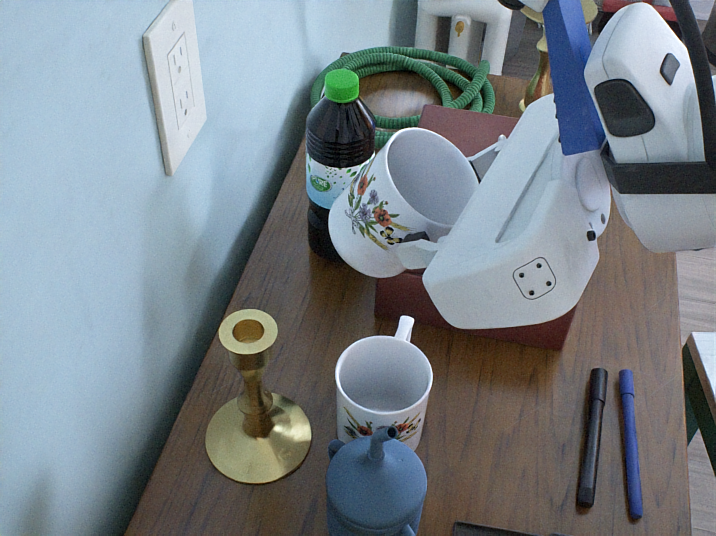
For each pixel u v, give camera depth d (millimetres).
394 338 662
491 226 461
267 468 671
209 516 648
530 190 477
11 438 494
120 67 545
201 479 670
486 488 671
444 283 442
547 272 423
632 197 422
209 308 833
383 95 1050
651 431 714
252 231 939
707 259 2060
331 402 725
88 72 505
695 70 350
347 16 1243
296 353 761
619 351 774
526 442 703
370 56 1060
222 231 829
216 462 676
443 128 878
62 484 574
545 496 668
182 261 730
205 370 745
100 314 584
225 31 731
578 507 662
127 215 599
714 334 855
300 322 787
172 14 597
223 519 646
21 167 452
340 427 663
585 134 447
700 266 2042
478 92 1030
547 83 1004
